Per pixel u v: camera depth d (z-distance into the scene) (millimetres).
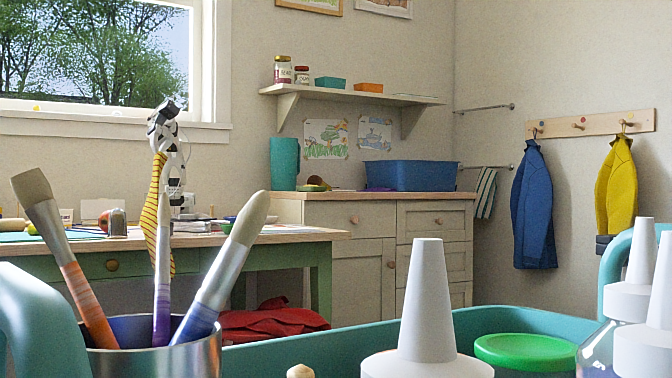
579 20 2712
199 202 2608
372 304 2601
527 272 2944
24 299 153
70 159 2338
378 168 2873
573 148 2736
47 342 141
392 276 2645
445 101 3034
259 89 2735
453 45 3354
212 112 2633
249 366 404
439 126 3308
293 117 2840
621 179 2409
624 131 2469
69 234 1785
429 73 3267
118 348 304
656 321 189
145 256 1730
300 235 1944
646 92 2458
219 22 2629
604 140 2610
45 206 303
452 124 3357
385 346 473
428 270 153
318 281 2034
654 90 2431
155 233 1651
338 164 2973
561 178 2787
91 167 2378
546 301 2853
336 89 2700
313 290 2059
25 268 1570
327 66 2933
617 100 2562
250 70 2724
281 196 2562
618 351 193
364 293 2579
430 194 2725
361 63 3036
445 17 3321
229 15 2652
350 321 2543
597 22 2639
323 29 2919
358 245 2550
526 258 2763
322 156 2923
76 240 1629
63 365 139
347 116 2997
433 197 2734
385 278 2625
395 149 3154
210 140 2617
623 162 2411
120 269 1694
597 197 2482
